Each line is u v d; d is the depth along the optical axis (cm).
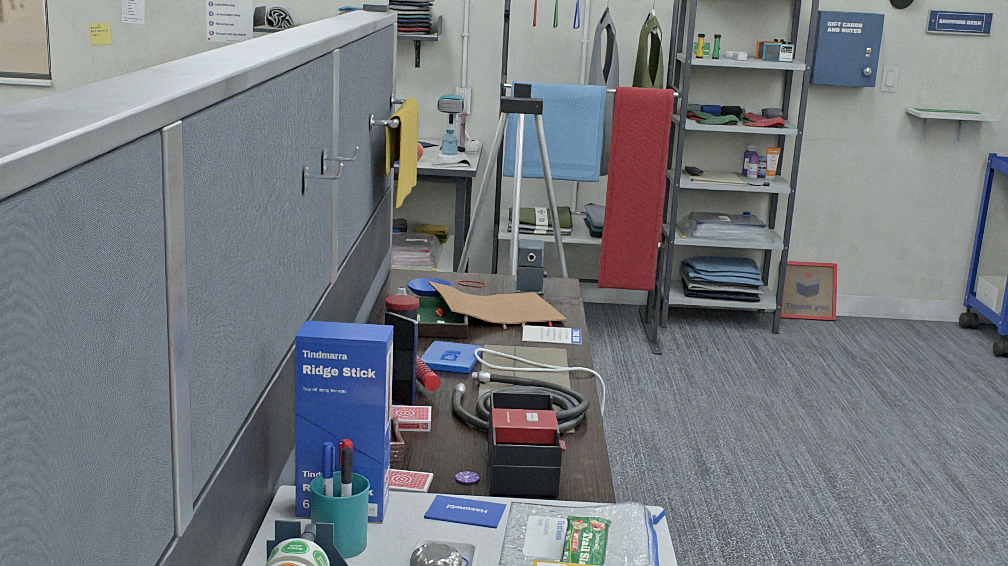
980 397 450.0
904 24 512.6
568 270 548.4
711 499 351.3
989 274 543.5
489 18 516.6
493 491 170.6
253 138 134.3
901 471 378.2
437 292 264.8
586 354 235.4
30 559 76.3
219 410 125.1
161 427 104.1
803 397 440.5
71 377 81.8
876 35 500.9
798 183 533.8
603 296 551.1
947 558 322.4
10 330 71.3
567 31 517.3
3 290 70.0
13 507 73.2
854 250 542.0
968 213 535.7
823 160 530.5
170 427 106.9
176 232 104.5
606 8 480.7
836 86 521.0
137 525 98.7
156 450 103.0
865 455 389.5
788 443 396.3
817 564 315.5
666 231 520.6
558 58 520.8
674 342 498.0
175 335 106.0
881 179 532.3
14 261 71.4
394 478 173.3
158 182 99.4
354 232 224.8
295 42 167.7
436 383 206.9
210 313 119.1
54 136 77.2
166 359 104.5
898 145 527.7
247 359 137.4
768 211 537.9
